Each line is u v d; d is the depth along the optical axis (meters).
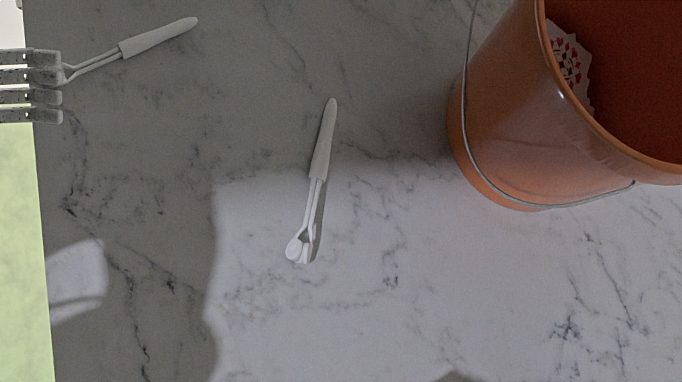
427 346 1.003
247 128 1.035
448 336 1.004
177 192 1.026
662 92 0.918
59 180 1.028
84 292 1.012
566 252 1.016
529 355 1.001
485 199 1.024
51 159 1.031
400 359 1.001
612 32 0.950
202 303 1.010
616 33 0.946
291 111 1.038
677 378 0.997
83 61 1.046
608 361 0.999
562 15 0.967
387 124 1.035
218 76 1.043
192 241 1.019
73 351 1.004
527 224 1.020
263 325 1.006
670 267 1.013
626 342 1.002
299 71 1.044
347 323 1.006
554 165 0.853
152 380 0.999
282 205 1.024
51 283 1.013
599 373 0.998
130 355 1.003
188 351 1.003
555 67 0.755
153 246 1.018
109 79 1.043
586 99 0.995
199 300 1.010
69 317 1.008
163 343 1.004
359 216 1.022
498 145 0.914
